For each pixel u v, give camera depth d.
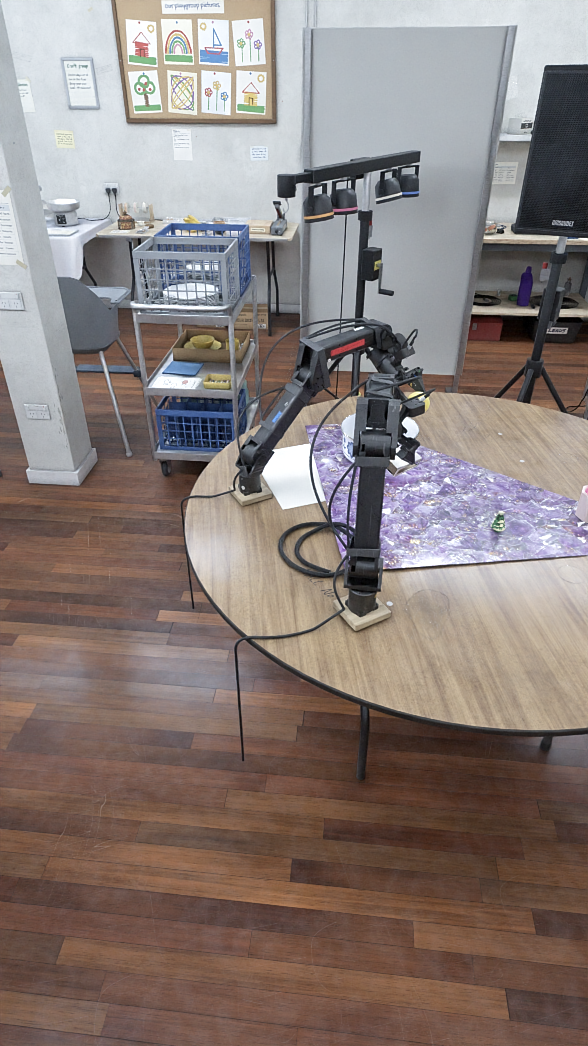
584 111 2.378
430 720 1.200
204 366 3.282
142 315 2.819
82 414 3.288
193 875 1.679
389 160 2.968
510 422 2.185
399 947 1.541
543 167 2.521
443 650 1.339
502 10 4.349
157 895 1.639
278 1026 1.414
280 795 1.864
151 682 2.211
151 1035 1.402
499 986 1.476
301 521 1.723
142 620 2.463
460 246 3.536
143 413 3.971
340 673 1.291
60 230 4.893
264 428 1.756
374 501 1.299
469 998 1.457
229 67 4.675
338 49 3.100
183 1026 1.415
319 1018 1.426
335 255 3.630
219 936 1.561
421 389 1.863
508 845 1.744
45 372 2.946
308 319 3.850
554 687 1.257
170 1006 1.445
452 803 1.843
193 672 2.248
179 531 2.943
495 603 1.454
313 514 1.749
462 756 1.970
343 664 1.310
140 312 2.853
